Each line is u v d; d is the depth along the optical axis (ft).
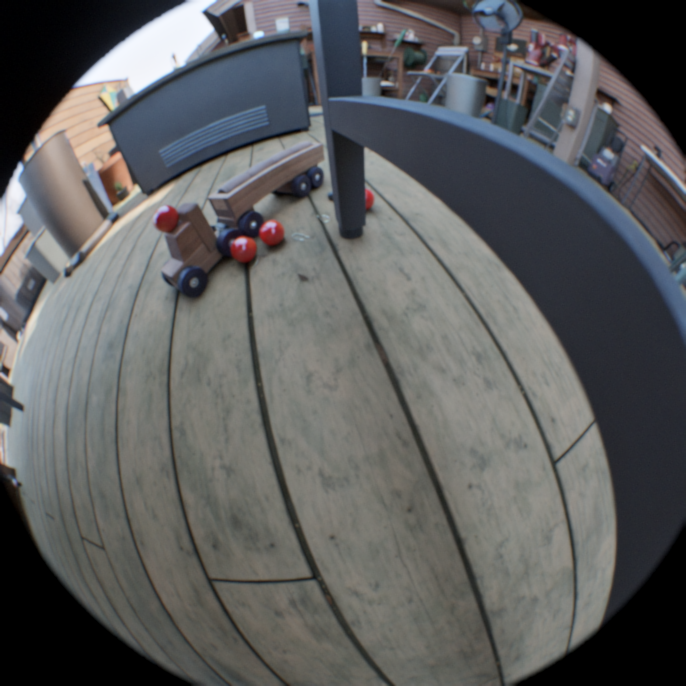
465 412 0.703
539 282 0.176
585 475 0.501
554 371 0.733
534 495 0.525
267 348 0.856
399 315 0.895
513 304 0.898
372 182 1.476
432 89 6.533
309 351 0.841
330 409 0.737
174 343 0.895
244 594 0.399
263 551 0.505
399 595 0.414
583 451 0.553
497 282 0.961
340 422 0.716
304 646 0.273
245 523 0.552
